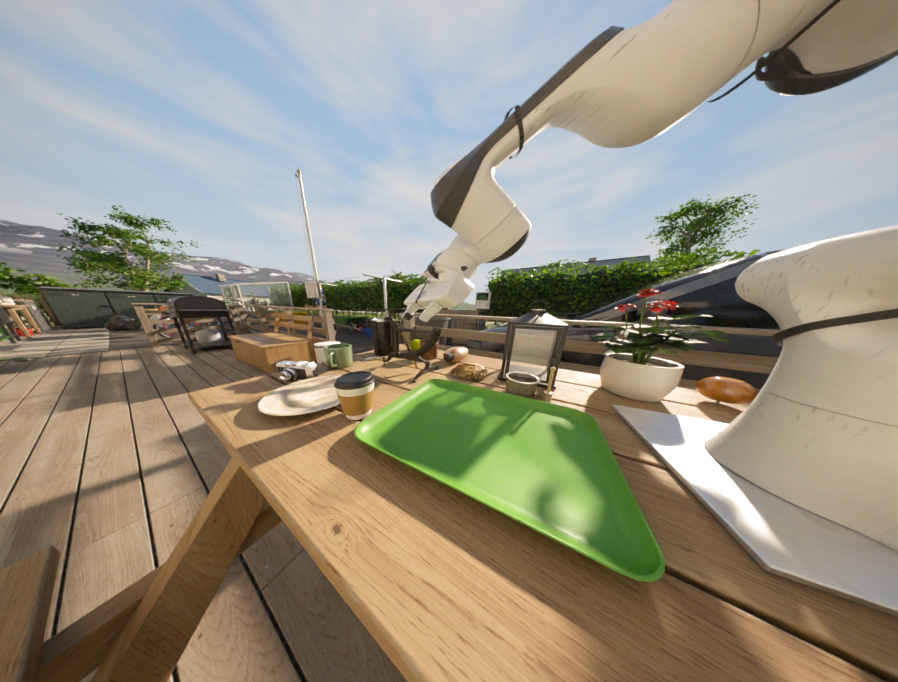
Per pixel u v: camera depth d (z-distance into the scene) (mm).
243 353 2191
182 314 2499
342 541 160
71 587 483
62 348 2755
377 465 236
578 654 110
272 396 379
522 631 117
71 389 1526
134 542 575
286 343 1947
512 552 155
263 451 254
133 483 760
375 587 134
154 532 602
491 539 164
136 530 605
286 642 418
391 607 125
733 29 154
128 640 256
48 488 731
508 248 300
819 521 178
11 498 692
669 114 196
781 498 199
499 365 666
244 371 2020
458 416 341
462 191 240
